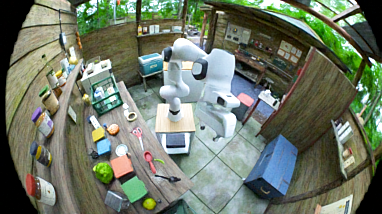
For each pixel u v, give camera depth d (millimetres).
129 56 2071
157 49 2483
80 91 862
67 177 111
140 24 1752
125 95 1075
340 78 482
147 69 2144
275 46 2579
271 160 1062
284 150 1168
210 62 339
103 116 825
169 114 1084
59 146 150
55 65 339
